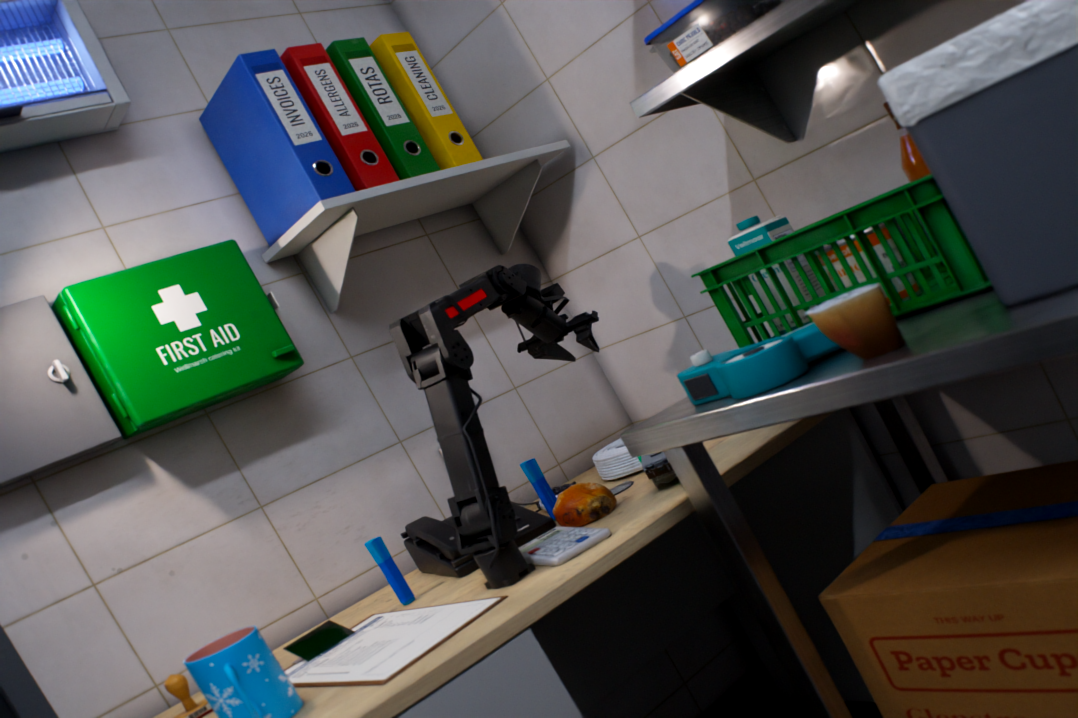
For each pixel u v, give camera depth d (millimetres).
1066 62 763
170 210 1600
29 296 1425
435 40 1977
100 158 1553
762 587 1195
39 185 1480
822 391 961
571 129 1823
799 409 992
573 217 1923
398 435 1729
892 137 1379
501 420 1869
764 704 2032
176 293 1446
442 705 1021
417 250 1873
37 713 1262
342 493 1633
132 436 1452
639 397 2015
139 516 1428
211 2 1764
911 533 1282
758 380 1038
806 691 1214
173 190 1614
